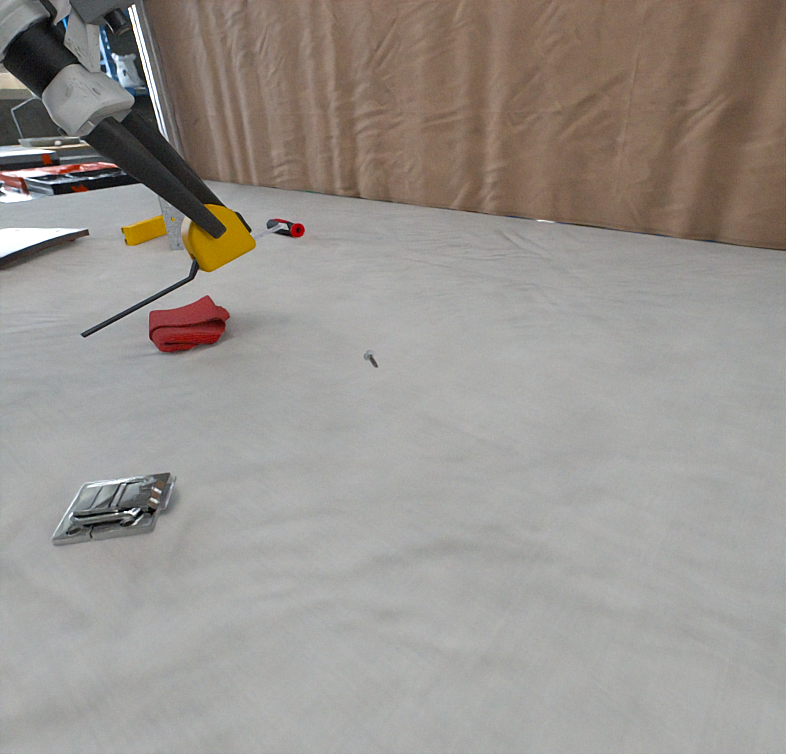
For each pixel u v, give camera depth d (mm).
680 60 735
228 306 622
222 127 1461
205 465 354
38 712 215
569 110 855
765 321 531
